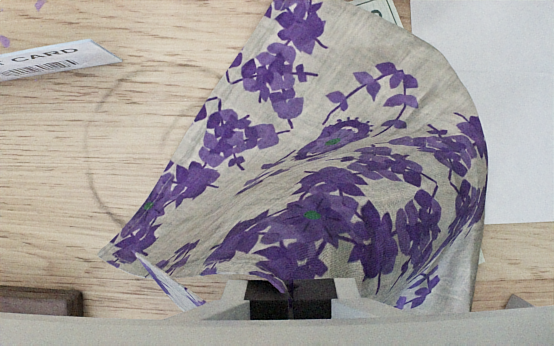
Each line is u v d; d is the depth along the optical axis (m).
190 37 0.294
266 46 0.291
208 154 0.290
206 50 0.294
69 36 0.293
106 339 0.077
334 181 0.190
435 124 0.254
